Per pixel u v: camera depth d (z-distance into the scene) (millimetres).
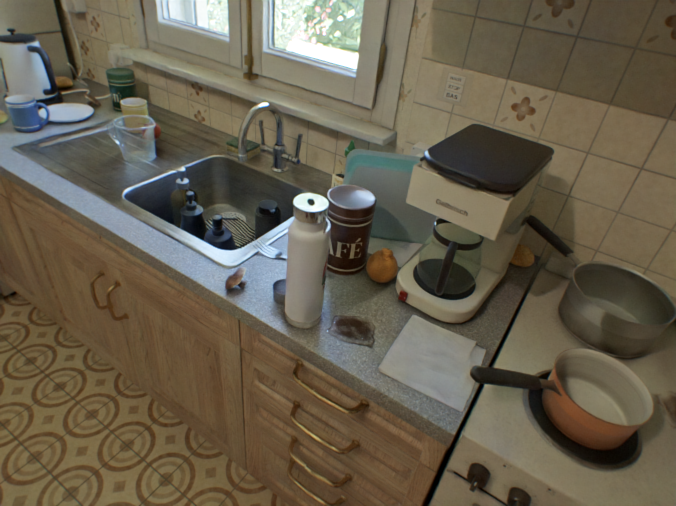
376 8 1076
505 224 766
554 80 949
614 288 994
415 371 794
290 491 1263
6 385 1677
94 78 1863
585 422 683
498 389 796
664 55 833
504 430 730
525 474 680
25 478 1421
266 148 1363
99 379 1740
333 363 795
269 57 1313
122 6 1574
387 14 1080
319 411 981
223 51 1399
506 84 1004
